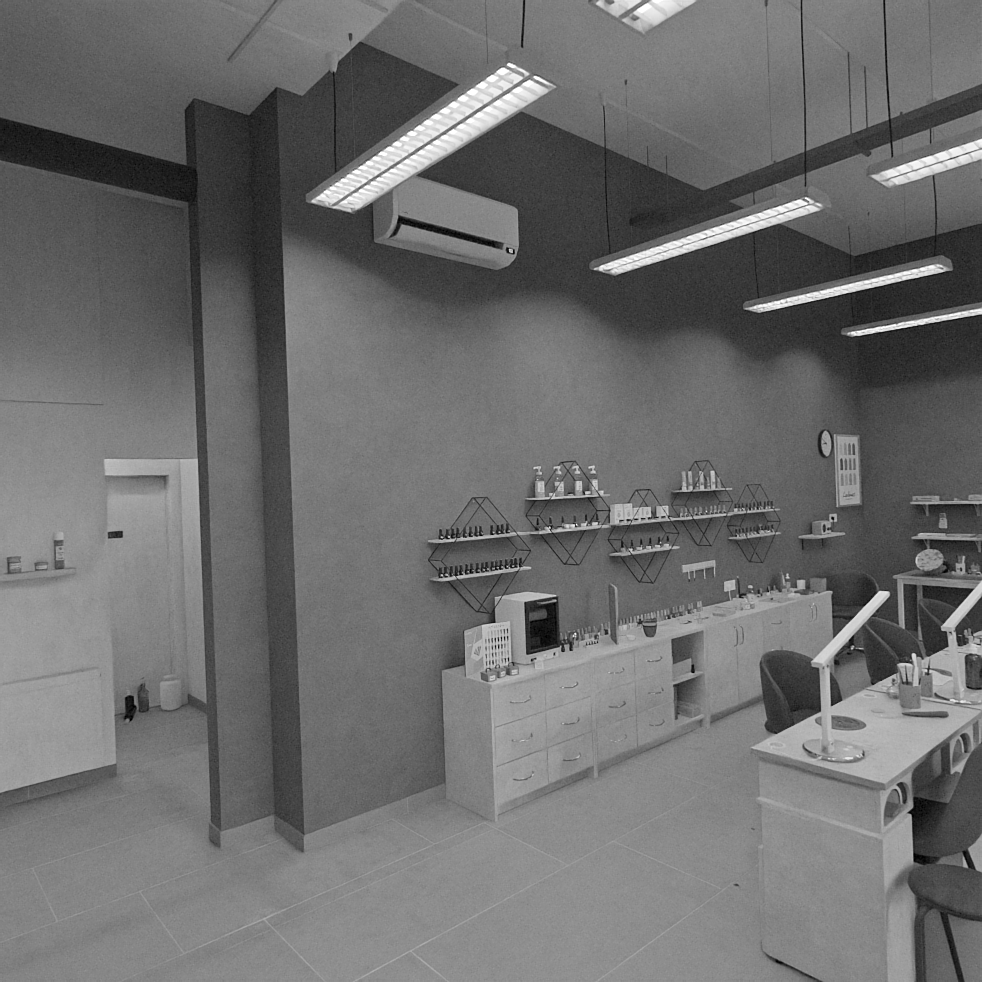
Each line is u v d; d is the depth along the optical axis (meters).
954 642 3.149
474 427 4.454
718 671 5.368
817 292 5.380
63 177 4.578
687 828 3.755
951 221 7.192
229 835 3.746
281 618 3.787
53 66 3.414
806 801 2.604
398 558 4.066
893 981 2.413
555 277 4.962
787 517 7.037
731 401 6.414
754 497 6.622
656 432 5.677
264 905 3.190
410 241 4.003
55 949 2.930
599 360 5.246
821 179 6.059
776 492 6.906
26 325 4.458
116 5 3.011
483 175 4.551
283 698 3.797
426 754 4.161
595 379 5.212
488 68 2.373
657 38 4.052
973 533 7.402
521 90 2.562
